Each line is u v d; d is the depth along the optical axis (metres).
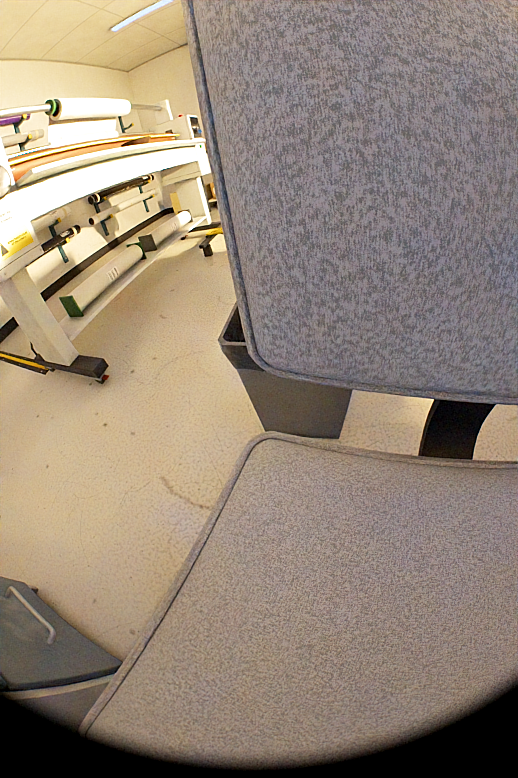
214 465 0.658
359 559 0.128
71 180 0.835
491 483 0.139
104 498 0.584
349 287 0.121
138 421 0.823
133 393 0.939
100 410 0.885
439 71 0.053
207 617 0.108
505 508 0.113
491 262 0.085
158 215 3.969
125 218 3.230
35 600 0.229
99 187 0.995
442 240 0.089
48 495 0.577
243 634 0.094
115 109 1.162
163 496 0.590
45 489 0.595
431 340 0.119
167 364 1.048
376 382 0.155
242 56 0.077
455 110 0.059
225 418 0.788
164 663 0.070
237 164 0.111
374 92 0.068
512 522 0.100
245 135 0.100
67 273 2.371
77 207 2.415
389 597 0.096
